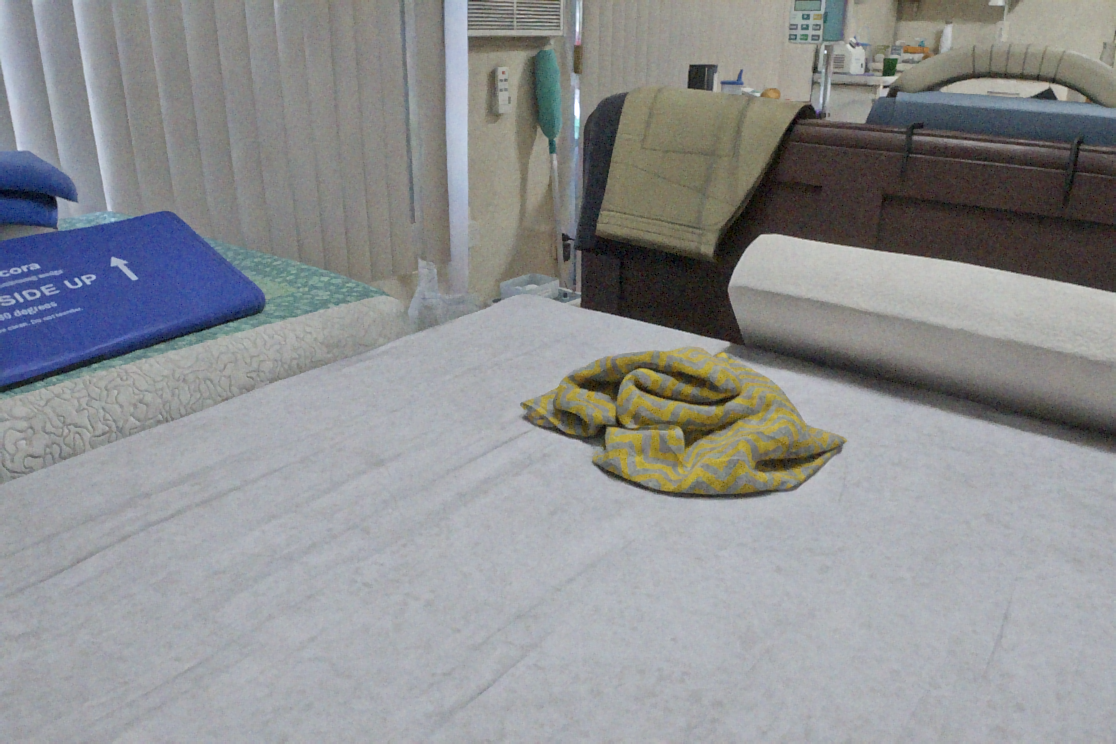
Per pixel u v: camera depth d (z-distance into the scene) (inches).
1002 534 26.26
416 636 21.72
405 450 31.35
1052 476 29.67
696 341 42.66
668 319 53.66
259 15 75.04
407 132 95.01
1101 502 27.97
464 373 38.37
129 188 70.03
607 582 23.94
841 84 178.69
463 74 94.20
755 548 25.55
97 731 18.46
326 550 25.28
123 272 40.22
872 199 43.33
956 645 21.38
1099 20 174.87
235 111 75.80
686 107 47.42
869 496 28.45
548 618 22.47
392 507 27.61
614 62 116.79
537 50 107.69
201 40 71.53
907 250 43.23
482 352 40.87
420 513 27.28
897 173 42.16
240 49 74.42
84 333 36.30
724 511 27.50
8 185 48.21
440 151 96.07
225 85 74.60
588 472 29.89
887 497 28.40
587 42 111.37
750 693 19.91
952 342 33.69
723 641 21.61
